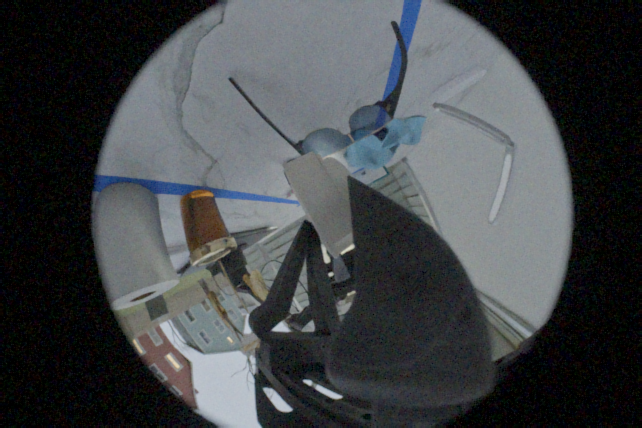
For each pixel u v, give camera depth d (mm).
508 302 210
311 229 92
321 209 70
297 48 53
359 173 536
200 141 81
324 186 72
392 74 110
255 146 139
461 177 420
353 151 258
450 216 615
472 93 164
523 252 164
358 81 112
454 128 323
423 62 88
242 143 122
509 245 240
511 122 99
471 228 468
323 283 79
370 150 328
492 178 262
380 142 233
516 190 172
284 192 338
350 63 84
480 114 188
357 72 98
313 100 119
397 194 1592
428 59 81
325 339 60
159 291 57
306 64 72
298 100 110
